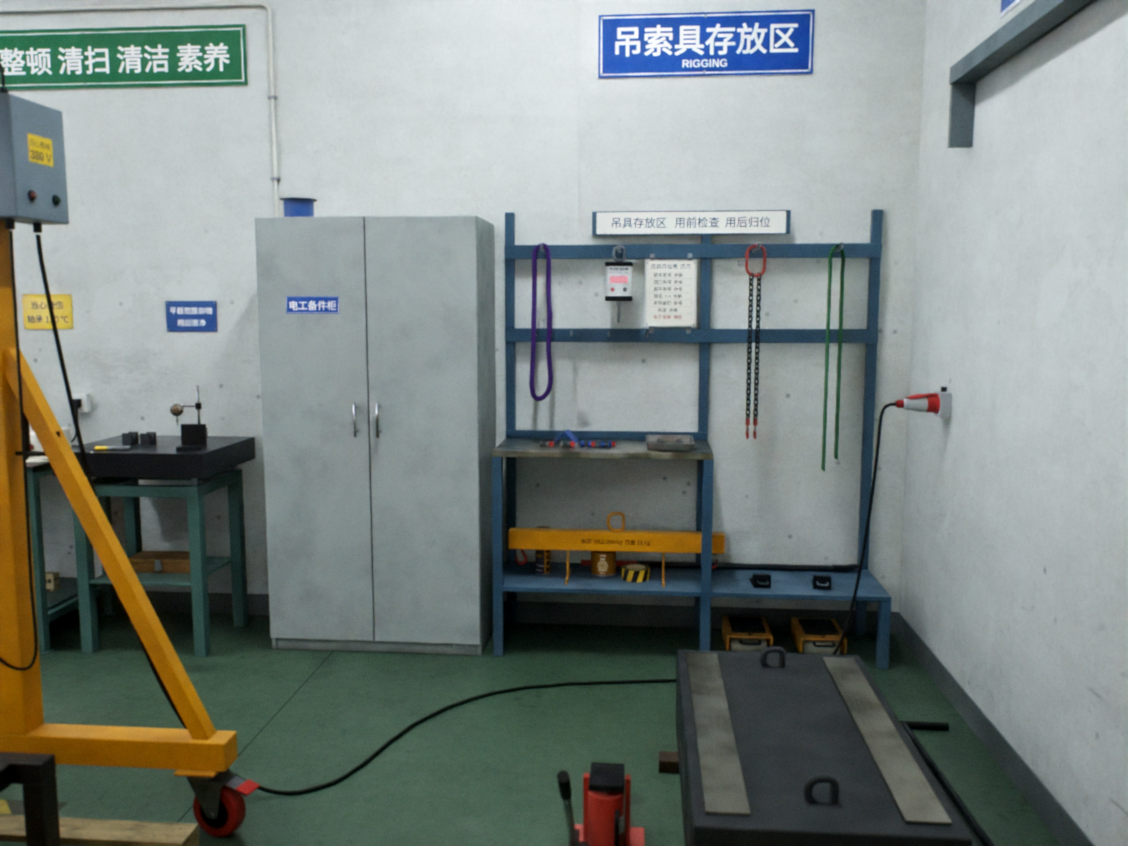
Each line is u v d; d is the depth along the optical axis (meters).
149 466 3.793
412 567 3.901
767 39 3.956
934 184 3.755
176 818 2.682
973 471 3.276
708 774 2.308
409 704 3.457
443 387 3.799
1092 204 2.425
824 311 4.076
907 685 3.635
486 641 4.061
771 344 4.112
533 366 4.021
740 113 4.007
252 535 4.425
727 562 4.245
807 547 4.206
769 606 4.253
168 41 4.173
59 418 4.437
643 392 4.186
